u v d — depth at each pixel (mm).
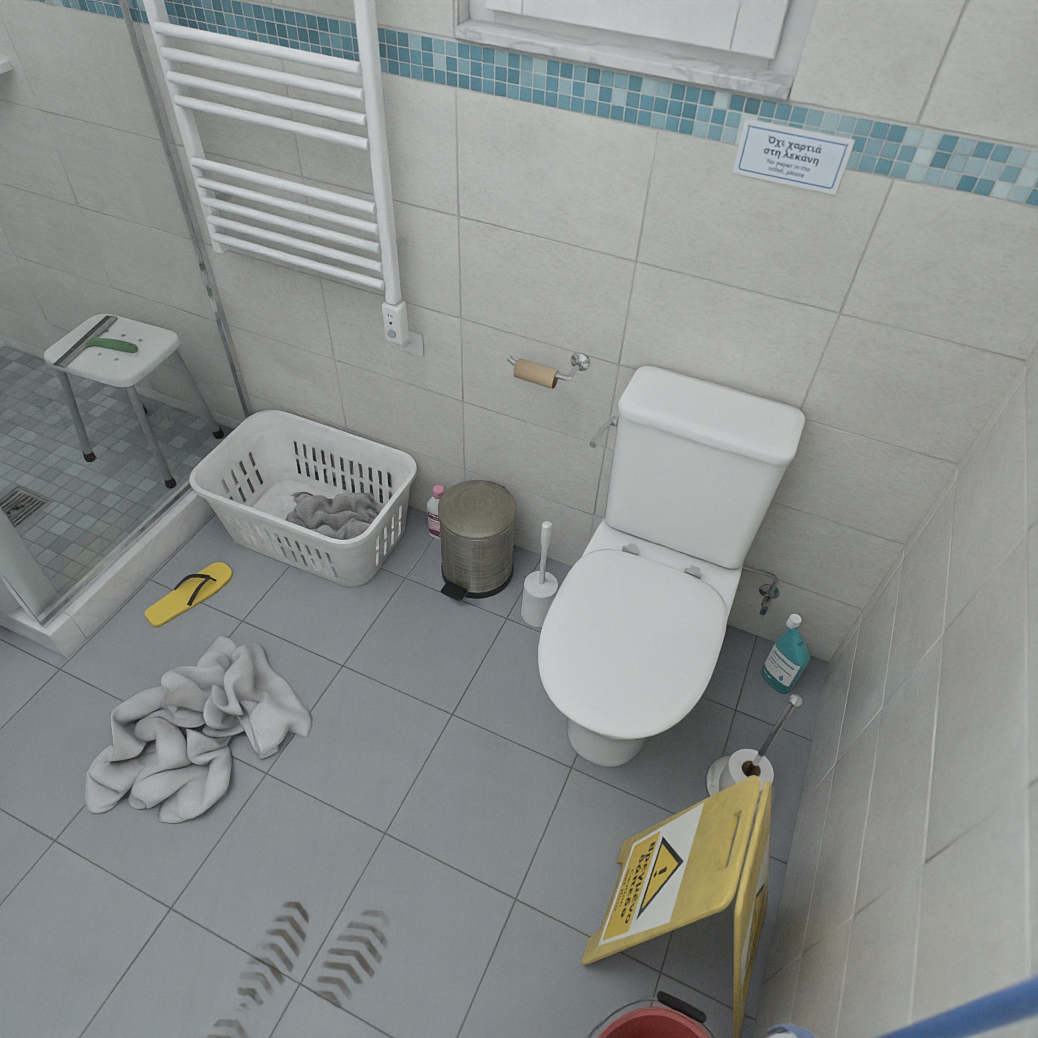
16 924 1586
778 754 1897
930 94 1129
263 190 1794
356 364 2071
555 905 1646
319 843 1717
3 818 1731
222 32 1556
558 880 1680
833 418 1565
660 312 1568
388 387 2080
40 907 1610
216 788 1752
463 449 2124
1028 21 1028
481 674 2023
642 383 1598
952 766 1013
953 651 1163
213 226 1829
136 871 1664
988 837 847
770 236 1368
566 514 2127
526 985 1543
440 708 1952
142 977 1530
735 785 1300
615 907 1548
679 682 1504
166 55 1537
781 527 1824
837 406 1542
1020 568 1026
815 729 1933
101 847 1695
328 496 2436
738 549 1697
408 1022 1494
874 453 1580
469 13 1369
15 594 1851
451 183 1569
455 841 1729
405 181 1612
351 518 2303
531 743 1895
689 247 1446
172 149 1807
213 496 2071
